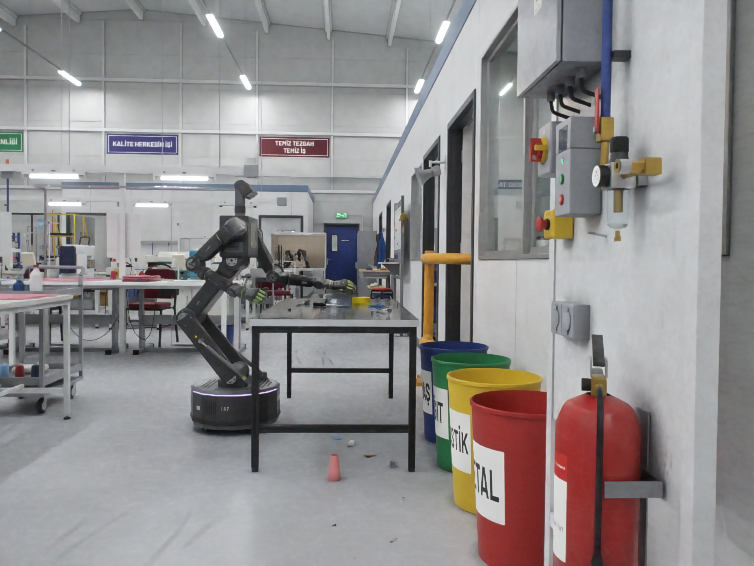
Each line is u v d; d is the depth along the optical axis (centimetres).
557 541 122.2
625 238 133.0
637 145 127.9
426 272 513.6
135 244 664.5
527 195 323.9
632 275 129.6
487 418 203.6
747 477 139.0
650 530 182.3
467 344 373.0
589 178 145.0
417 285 759.7
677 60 112.8
